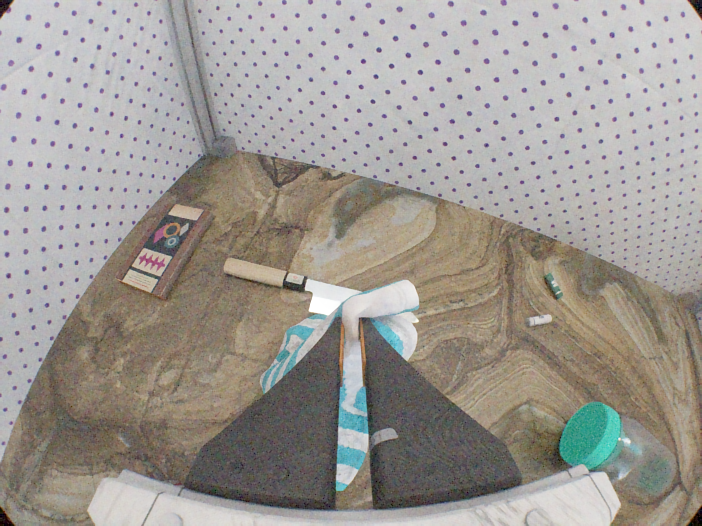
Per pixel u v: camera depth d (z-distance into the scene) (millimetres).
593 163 341
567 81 270
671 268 390
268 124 508
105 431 245
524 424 293
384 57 347
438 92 365
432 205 511
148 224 448
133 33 274
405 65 347
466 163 445
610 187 354
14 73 134
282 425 71
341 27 324
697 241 311
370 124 449
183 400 290
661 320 386
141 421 264
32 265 247
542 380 328
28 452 186
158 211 468
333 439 69
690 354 333
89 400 262
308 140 515
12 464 162
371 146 484
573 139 330
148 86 357
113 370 295
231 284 391
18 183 198
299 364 103
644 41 167
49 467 188
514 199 463
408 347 177
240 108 491
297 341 310
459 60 314
